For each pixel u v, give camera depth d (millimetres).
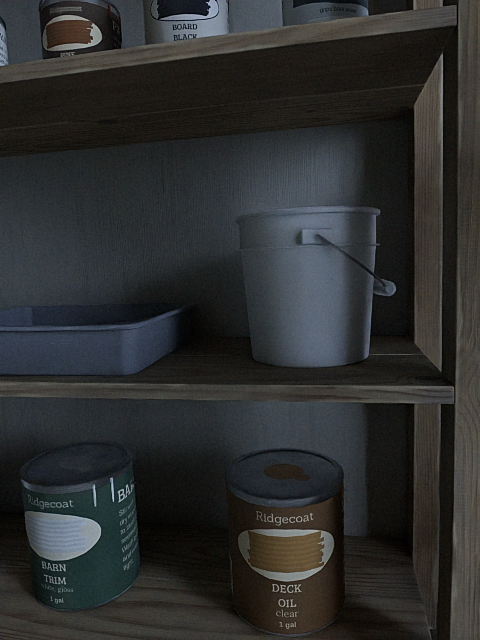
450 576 511
